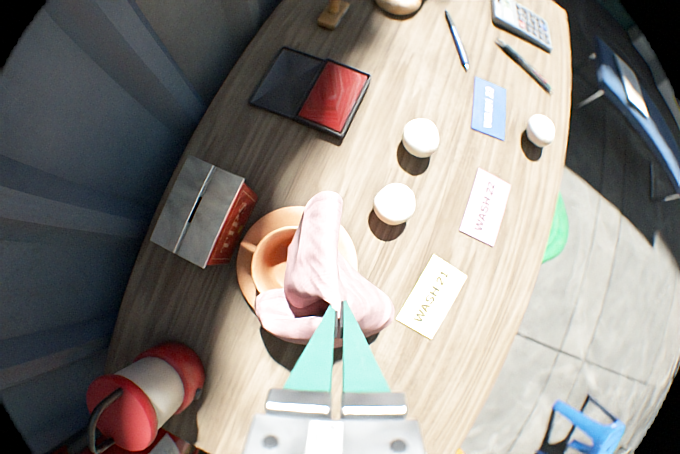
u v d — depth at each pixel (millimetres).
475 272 392
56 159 207
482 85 414
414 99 408
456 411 376
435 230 394
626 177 1284
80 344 301
